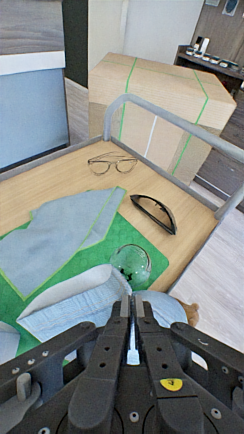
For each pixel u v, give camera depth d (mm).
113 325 101
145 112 1091
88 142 597
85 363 93
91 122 1197
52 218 397
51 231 366
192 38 1570
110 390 54
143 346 78
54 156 531
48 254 346
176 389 53
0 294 296
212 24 1424
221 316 1072
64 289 172
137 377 67
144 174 549
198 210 486
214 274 1237
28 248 338
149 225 433
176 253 396
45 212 401
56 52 1211
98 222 412
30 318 161
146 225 432
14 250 334
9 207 410
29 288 308
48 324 162
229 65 1443
